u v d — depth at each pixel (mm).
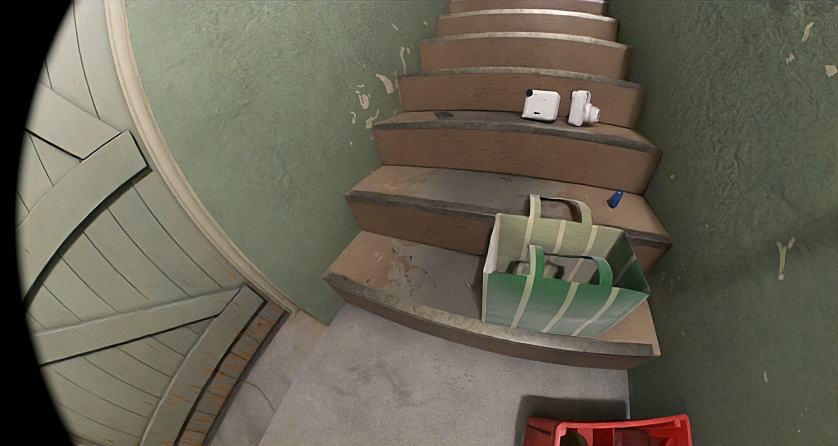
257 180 343
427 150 721
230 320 380
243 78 238
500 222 473
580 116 571
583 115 575
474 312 500
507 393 470
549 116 588
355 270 604
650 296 478
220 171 249
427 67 918
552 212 529
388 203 600
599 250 449
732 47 165
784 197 124
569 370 505
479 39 775
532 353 482
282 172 407
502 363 541
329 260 613
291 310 607
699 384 213
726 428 107
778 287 120
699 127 326
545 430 274
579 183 647
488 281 342
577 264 502
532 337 440
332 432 344
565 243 457
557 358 474
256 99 287
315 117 465
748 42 122
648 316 442
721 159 267
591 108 559
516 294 344
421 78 756
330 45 421
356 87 578
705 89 282
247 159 307
